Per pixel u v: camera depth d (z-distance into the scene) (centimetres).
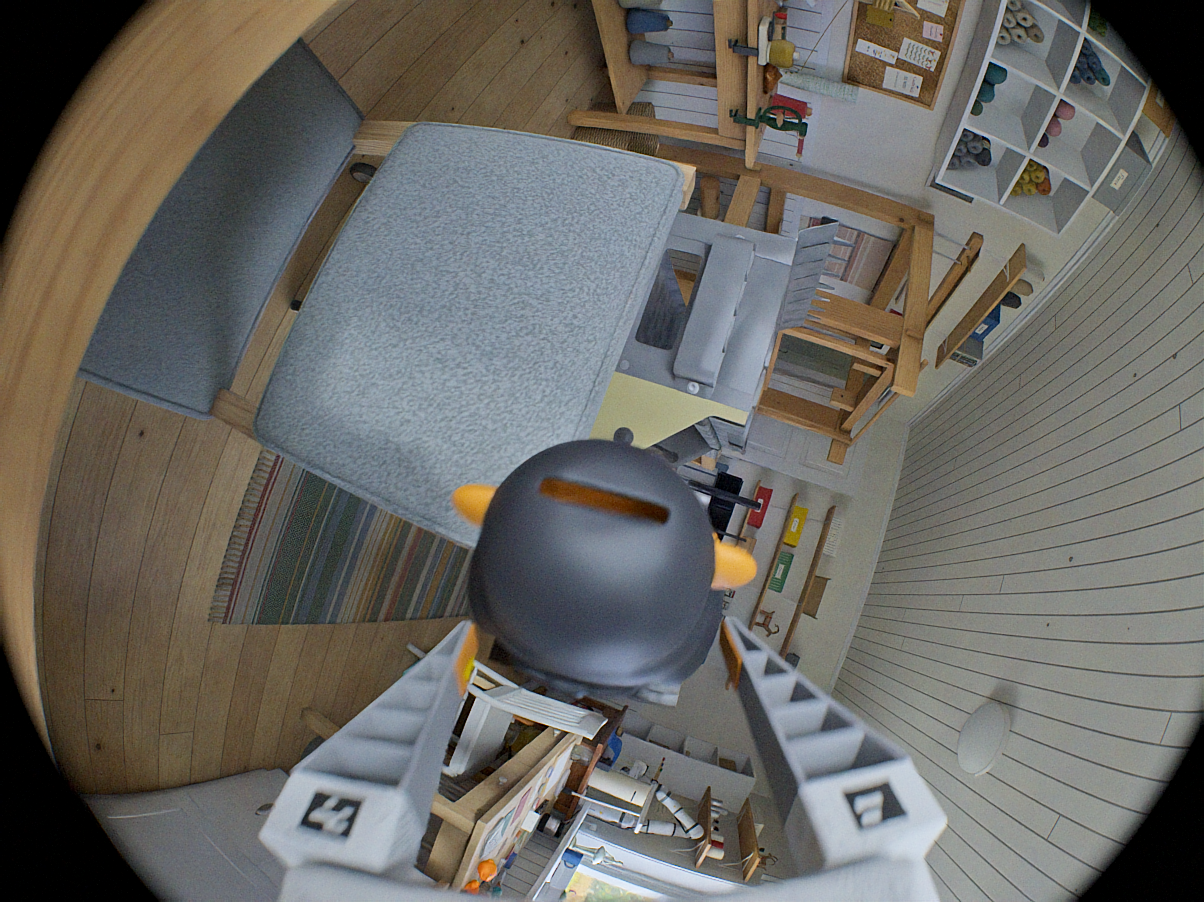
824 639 392.6
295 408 44.5
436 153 48.5
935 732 189.9
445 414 43.0
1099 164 103.5
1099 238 144.9
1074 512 145.8
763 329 82.8
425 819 10.0
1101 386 142.0
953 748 167.1
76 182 10.8
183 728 86.4
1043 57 92.3
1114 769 66.8
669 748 374.3
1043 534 165.4
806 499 427.8
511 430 42.4
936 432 348.1
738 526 431.8
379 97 97.9
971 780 140.6
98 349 30.3
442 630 226.8
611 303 43.8
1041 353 202.1
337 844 7.3
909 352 180.9
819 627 396.2
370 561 159.7
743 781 319.3
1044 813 87.4
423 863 147.8
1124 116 76.3
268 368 100.4
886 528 404.7
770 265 83.2
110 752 58.5
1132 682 79.0
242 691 109.4
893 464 421.6
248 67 17.6
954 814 137.5
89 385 56.0
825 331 349.3
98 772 51.3
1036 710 123.7
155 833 53.2
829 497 424.6
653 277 87.9
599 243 44.5
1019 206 149.0
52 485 49.9
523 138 48.4
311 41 71.5
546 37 144.9
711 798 304.2
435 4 95.6
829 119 180.5
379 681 182.6
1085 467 145.0
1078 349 164.5
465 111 128.7
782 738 11.3
